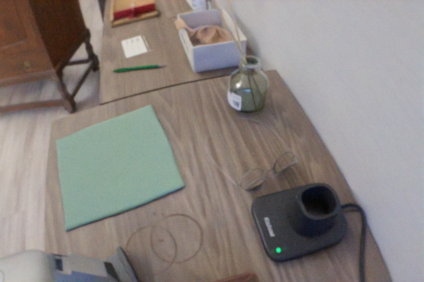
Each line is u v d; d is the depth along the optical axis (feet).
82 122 1.740
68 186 1.488
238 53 2.139
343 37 1.154
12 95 6.013
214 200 1.458
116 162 1.567
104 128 1.688
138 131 1.671
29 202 4.457
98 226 1.388
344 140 1.444
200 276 1.275
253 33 2.191
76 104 5.617
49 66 4.402
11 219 4.290
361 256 1.285
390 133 1.073
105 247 1.335
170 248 1.338
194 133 1.669
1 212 4.355
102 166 1.555
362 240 1.324
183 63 2.274
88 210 1.417
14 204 4.437
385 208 1.232
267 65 2.139
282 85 1.887
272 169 1.547
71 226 1.372
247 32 2.311
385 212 1.238
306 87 1.671
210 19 2.426
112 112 1.773
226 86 1.874
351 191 1.502
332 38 1.239
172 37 2.503
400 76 0.905
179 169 1.548
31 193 4.546
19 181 4.677
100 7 5.116
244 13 2.223
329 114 1.515
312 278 1.264
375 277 1.253
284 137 1.656
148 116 1.726
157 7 2.901
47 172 1.552
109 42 2.523
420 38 0.729
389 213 1.208
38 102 5.225
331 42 1.261
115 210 1.417
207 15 2.379
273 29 1.824
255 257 1.317
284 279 1.265
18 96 5.960
